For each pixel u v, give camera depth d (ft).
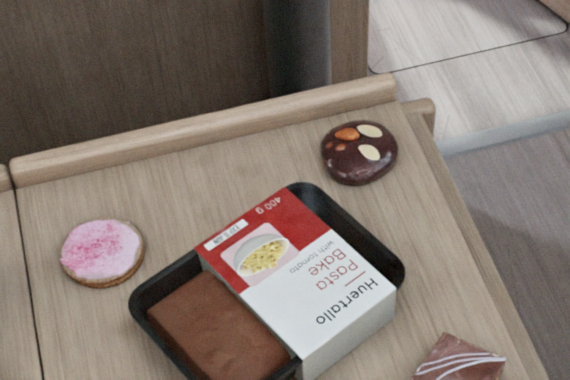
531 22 6.996
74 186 3.230
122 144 3.233
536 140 6.380
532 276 5.795
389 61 6.833
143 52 5.137
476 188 6.178
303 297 2.785
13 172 3.195
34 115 5.252
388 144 3.213
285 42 4.846
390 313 2.861
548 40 6.888
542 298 5.707
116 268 3.000
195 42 5.177
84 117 5.350
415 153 3.253
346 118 3.351
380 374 2.799
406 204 3.135
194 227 3.117
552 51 6.826
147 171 3.254
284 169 3.236
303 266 2.845
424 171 3.208
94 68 5.131
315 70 4.993
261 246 2.890
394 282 2.806
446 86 6.679
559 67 6.738
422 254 3.025
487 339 2.849
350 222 2.931
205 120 3.273
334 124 3.338
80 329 2.922
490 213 6.065
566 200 6.098
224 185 3.208
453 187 3.268
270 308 2.769
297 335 2.717
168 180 3.229
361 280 2.810
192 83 5.372
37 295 2.995
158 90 5.346
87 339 2.901
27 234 3.127
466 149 6.343
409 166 3.222
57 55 5.012
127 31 5.016
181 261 2.875
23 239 3.118
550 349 5.518
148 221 3.137
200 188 3.205
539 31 6.942
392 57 6.854
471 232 3.163
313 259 2.857
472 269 2.987
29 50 4.947
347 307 2.761
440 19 7.049
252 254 2.875
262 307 2.772
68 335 2.912
